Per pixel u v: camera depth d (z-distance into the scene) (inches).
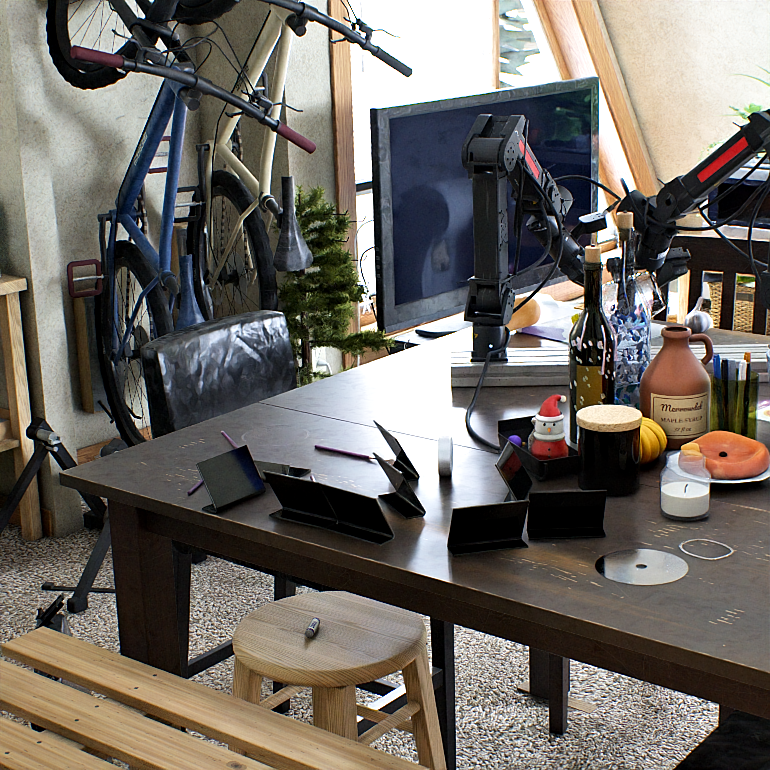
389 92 219.32
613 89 260.02
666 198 114.00
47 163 174.69
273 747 85.58
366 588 85.75
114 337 186.94
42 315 177.49
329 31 206.10
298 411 107.44
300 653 97.89
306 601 105.49
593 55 254.55
